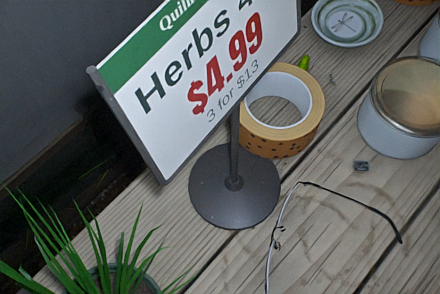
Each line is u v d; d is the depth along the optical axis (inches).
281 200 21.23
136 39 9.78
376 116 20.36
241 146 22.31
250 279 19.77
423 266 19.74
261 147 21.10
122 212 21.30
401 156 21.54
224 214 20.82
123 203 21.49
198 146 13.88
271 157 21.75
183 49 11.18
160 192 21.65
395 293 19.32
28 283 12.95
